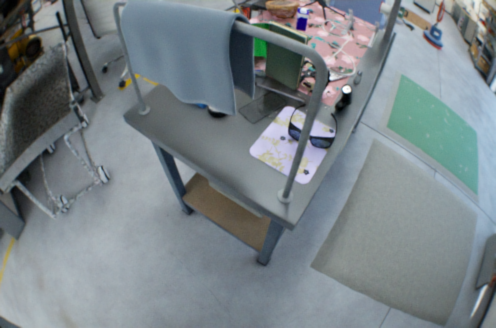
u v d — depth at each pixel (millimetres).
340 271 1275
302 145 460
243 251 1349
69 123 852
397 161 1668
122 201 1465
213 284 1243
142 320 1089
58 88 1030
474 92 2405
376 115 1912
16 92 1068
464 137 1860
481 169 1679
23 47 1763
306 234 1407
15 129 886
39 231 1272
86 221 1370
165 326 1088
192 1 2973
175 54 421
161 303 1160
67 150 1647
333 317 1141
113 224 1381
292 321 1139
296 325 1125
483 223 1372
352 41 1068
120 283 1192
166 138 732
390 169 1631
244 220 1217
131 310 1112
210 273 1275
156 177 1564
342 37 1071
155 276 1242
